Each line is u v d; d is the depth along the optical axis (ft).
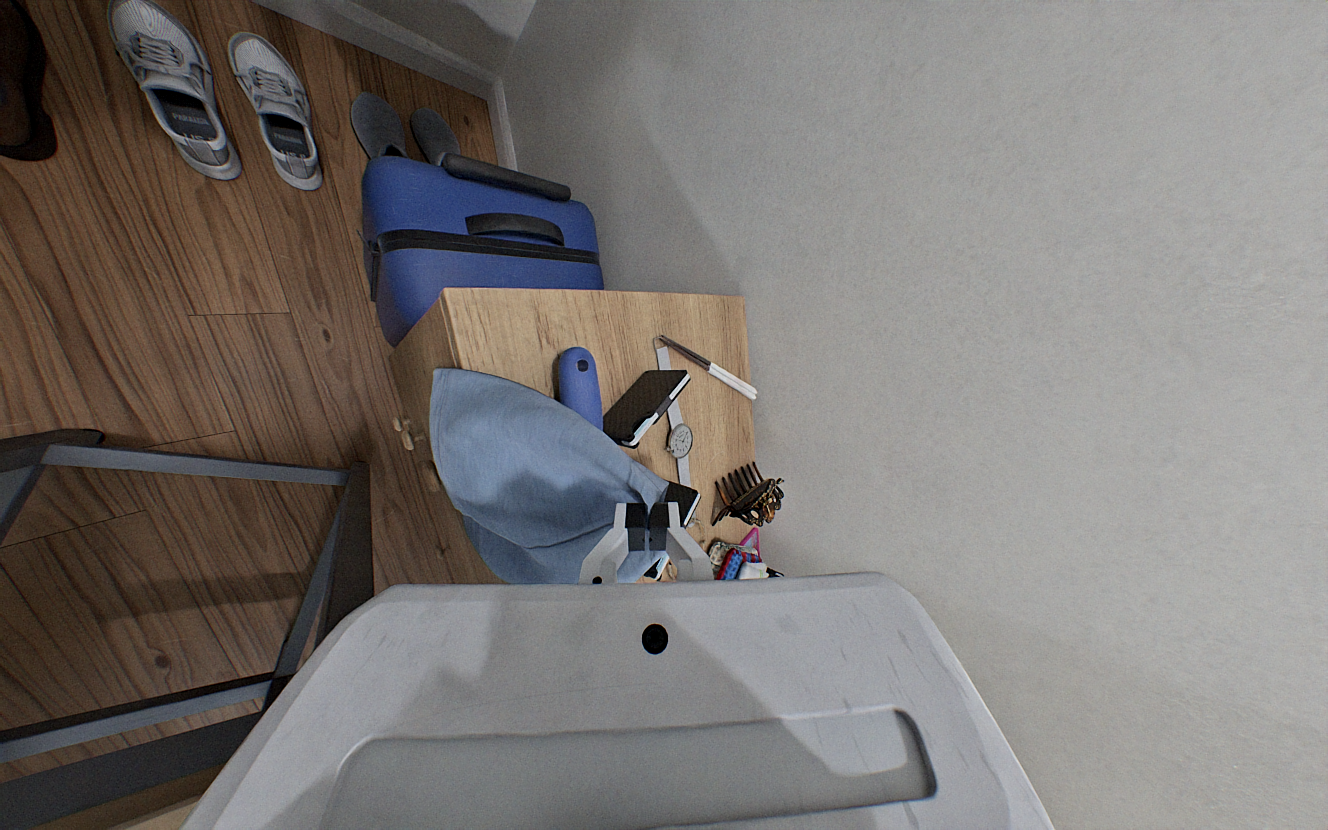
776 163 1.253
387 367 2.359
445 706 0.237
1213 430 0.694
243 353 1.815
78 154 1.383
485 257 1.414
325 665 0.248
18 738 1.158
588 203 2.149
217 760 0.420
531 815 0.196
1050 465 0.906
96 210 1.428
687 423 1.155
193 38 1.548
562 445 0.517
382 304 1.680
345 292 2.151
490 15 2.077
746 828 0.190
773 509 1.347
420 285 1.246
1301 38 0.527
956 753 0.221
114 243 1.471
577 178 2.169
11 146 1.222
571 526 0.613
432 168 1.251
